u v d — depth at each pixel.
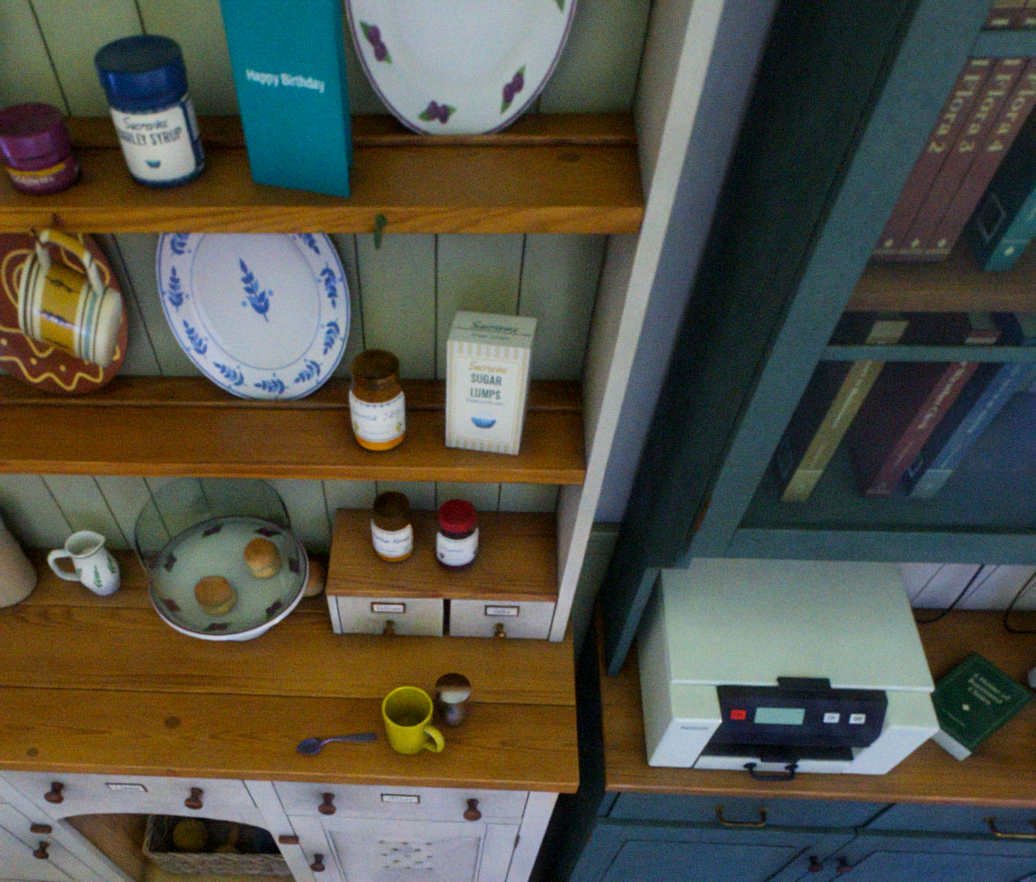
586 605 1.474
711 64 0.750
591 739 1.455
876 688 1.113
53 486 1.240
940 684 1.274
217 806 1.346
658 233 0.689
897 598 1.183
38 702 1.225
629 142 0.720
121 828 1.798
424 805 1.286
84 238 0.872
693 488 0.879
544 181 0.698
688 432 0.908
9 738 1.196
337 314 0.925
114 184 0.718
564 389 1.007
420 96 0.719
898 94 0.507
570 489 1.072
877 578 1.202
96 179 0.723
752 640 1.155
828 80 0.582
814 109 0.604
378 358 0.891
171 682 1.235
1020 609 1.373
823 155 0.585
